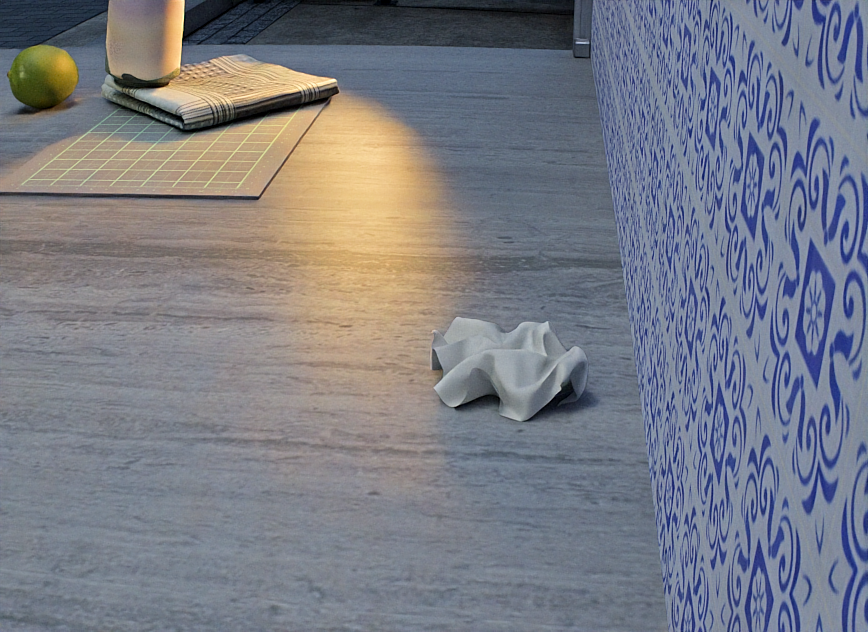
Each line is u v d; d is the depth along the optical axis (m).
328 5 5.414
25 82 0.991
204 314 0.619
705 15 0.361
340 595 0.404
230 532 0.438
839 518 0.183
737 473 0.278
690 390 0.369
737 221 0.295
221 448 0.494
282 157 0.868
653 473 0.463
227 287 0.652
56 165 0.859
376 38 4.667
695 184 0.376
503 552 0.428
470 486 0.469
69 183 0.818
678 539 0.377
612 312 0.622
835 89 0.197
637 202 0.592
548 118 0.980
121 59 0.954
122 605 0.396
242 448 0.494
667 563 0.402
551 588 0.408
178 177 0.827
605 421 0.516
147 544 0.430
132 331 0.599
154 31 0.948
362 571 0.417
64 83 1.012
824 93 0.205
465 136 0.928
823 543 0.192
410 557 0.425
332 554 0.426
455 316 0.617
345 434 0.506
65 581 0.407
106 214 0.764
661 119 0.488
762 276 0.259
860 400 0.175
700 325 0.354
